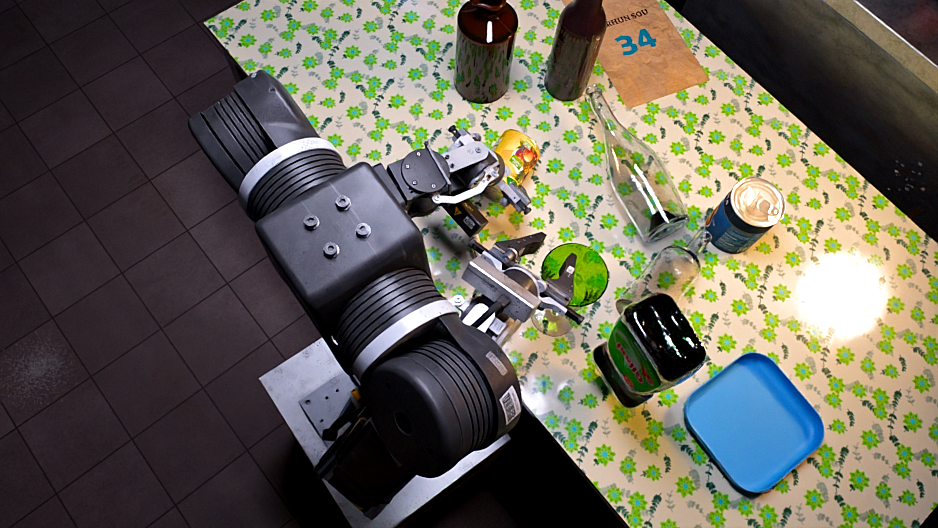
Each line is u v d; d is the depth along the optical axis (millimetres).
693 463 1025
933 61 1113
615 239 1156
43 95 2009
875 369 1096
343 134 1203
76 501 1604
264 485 1642
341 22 1294
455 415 514
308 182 588
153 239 1860
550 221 1162
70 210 1878
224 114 611
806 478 1026
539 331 1089
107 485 1621
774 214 1065
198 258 1847
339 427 744
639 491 1006
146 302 1793
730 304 1124
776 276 1148
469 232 1019
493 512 1648
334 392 1254
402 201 859
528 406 1043
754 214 1064
